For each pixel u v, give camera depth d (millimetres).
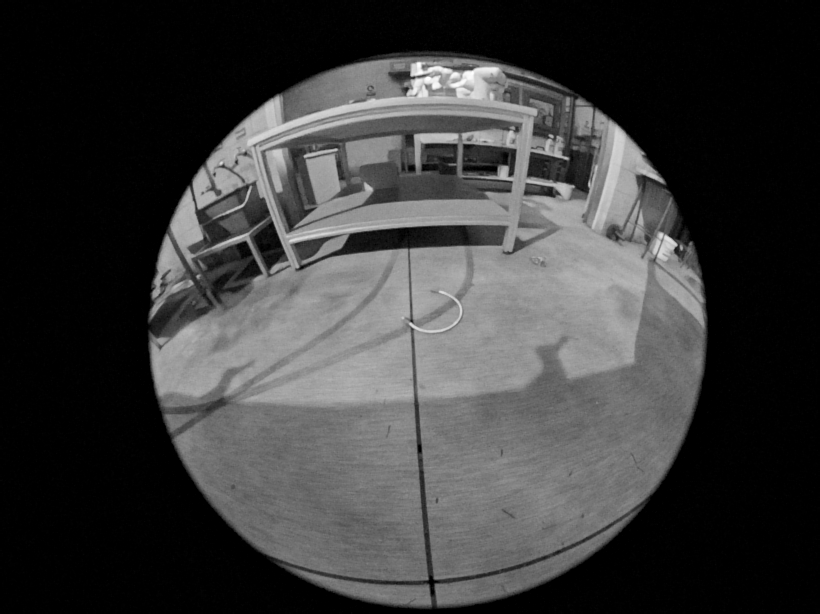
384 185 1481
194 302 969
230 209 837
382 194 1340
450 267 1032
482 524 348
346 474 431
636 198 1129
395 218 945
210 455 401
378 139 3644
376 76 2477
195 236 1102
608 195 1255
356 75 2375
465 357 662
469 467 443
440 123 1168
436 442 489
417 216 946
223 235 945
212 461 390
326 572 254
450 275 981
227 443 443
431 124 1223
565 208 2035
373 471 440
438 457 463
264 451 448
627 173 1030
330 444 481
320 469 435
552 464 424
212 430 461
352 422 526
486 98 769
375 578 260
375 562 289
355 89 2650
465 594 229
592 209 1496
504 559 283
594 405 515
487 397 567
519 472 423
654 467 337
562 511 339
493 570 268
